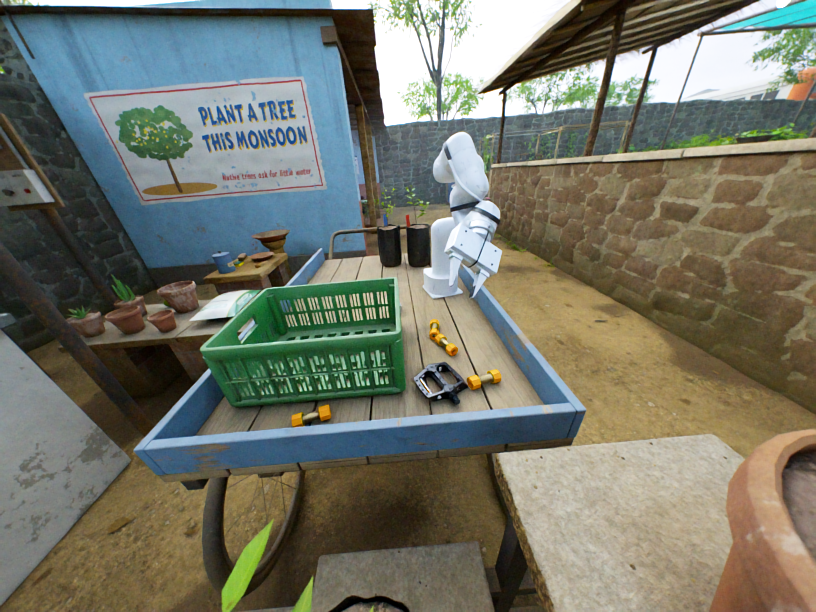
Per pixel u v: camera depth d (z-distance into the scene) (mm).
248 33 2382
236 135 2749
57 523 996
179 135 2727
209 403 554
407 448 440
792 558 105
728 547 228
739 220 1431
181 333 1431
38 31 2313
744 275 1428
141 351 1586
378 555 434
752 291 1404
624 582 214
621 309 2178
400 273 1239
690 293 1704
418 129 8454
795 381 1276
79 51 2387
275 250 2774
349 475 1144
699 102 8457
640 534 241
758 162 1336
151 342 1410
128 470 1238
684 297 1746
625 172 2095
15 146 1274
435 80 9027
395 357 509
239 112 2657
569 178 2769
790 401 1293
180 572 896
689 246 1690
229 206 3082
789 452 140
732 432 1187
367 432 414
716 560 222
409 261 1307
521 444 450
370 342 488
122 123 2655
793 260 1246
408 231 1233
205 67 2480
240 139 2768
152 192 2971
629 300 2158
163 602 834
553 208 3089
